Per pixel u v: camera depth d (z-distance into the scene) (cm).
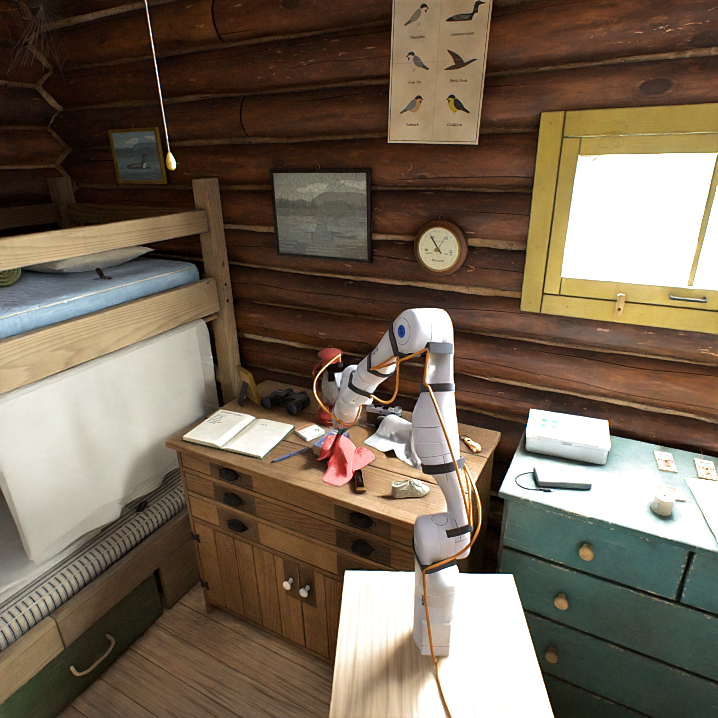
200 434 176.7
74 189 245.3
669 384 148.8
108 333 163.3
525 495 131.0
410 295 179.6
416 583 103.2
